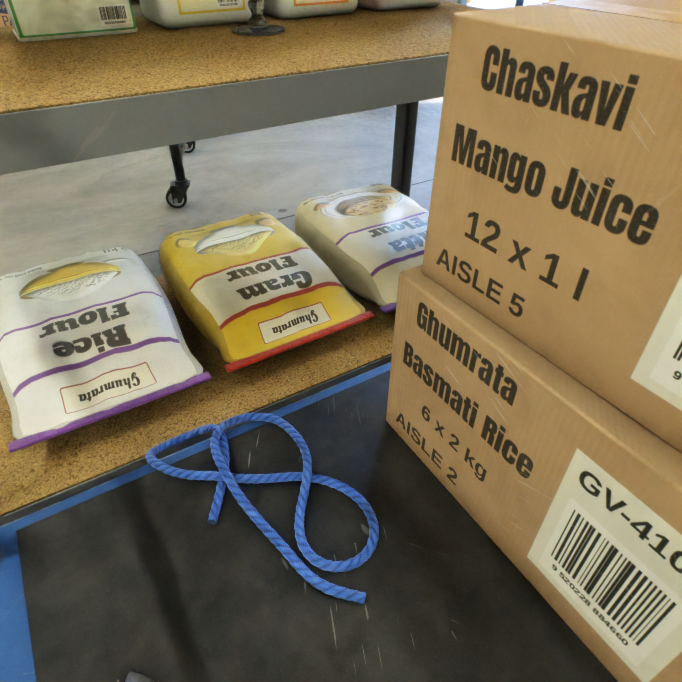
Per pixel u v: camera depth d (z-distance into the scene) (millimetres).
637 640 431
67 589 532
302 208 1093
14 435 674
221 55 600
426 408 605
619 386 396
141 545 570
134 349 752
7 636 500
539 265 421
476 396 513
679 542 364
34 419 685
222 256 923
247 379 844
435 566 554
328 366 869
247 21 777
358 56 601
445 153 466
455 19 407
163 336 774
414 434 652
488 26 384
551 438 441
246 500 593
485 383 494
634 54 308
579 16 394
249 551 565
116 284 851
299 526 576
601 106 334
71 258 911
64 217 1547
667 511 364
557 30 346
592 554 444
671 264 332
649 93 308
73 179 1766
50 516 596
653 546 385
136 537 577
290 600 525
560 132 365
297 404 739
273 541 565
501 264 455
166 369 755
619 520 405
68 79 510
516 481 502
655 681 429
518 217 422
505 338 473
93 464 712
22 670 478
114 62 569
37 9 645
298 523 578
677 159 308
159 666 479
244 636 499
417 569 551
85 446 736
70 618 511
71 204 1615
